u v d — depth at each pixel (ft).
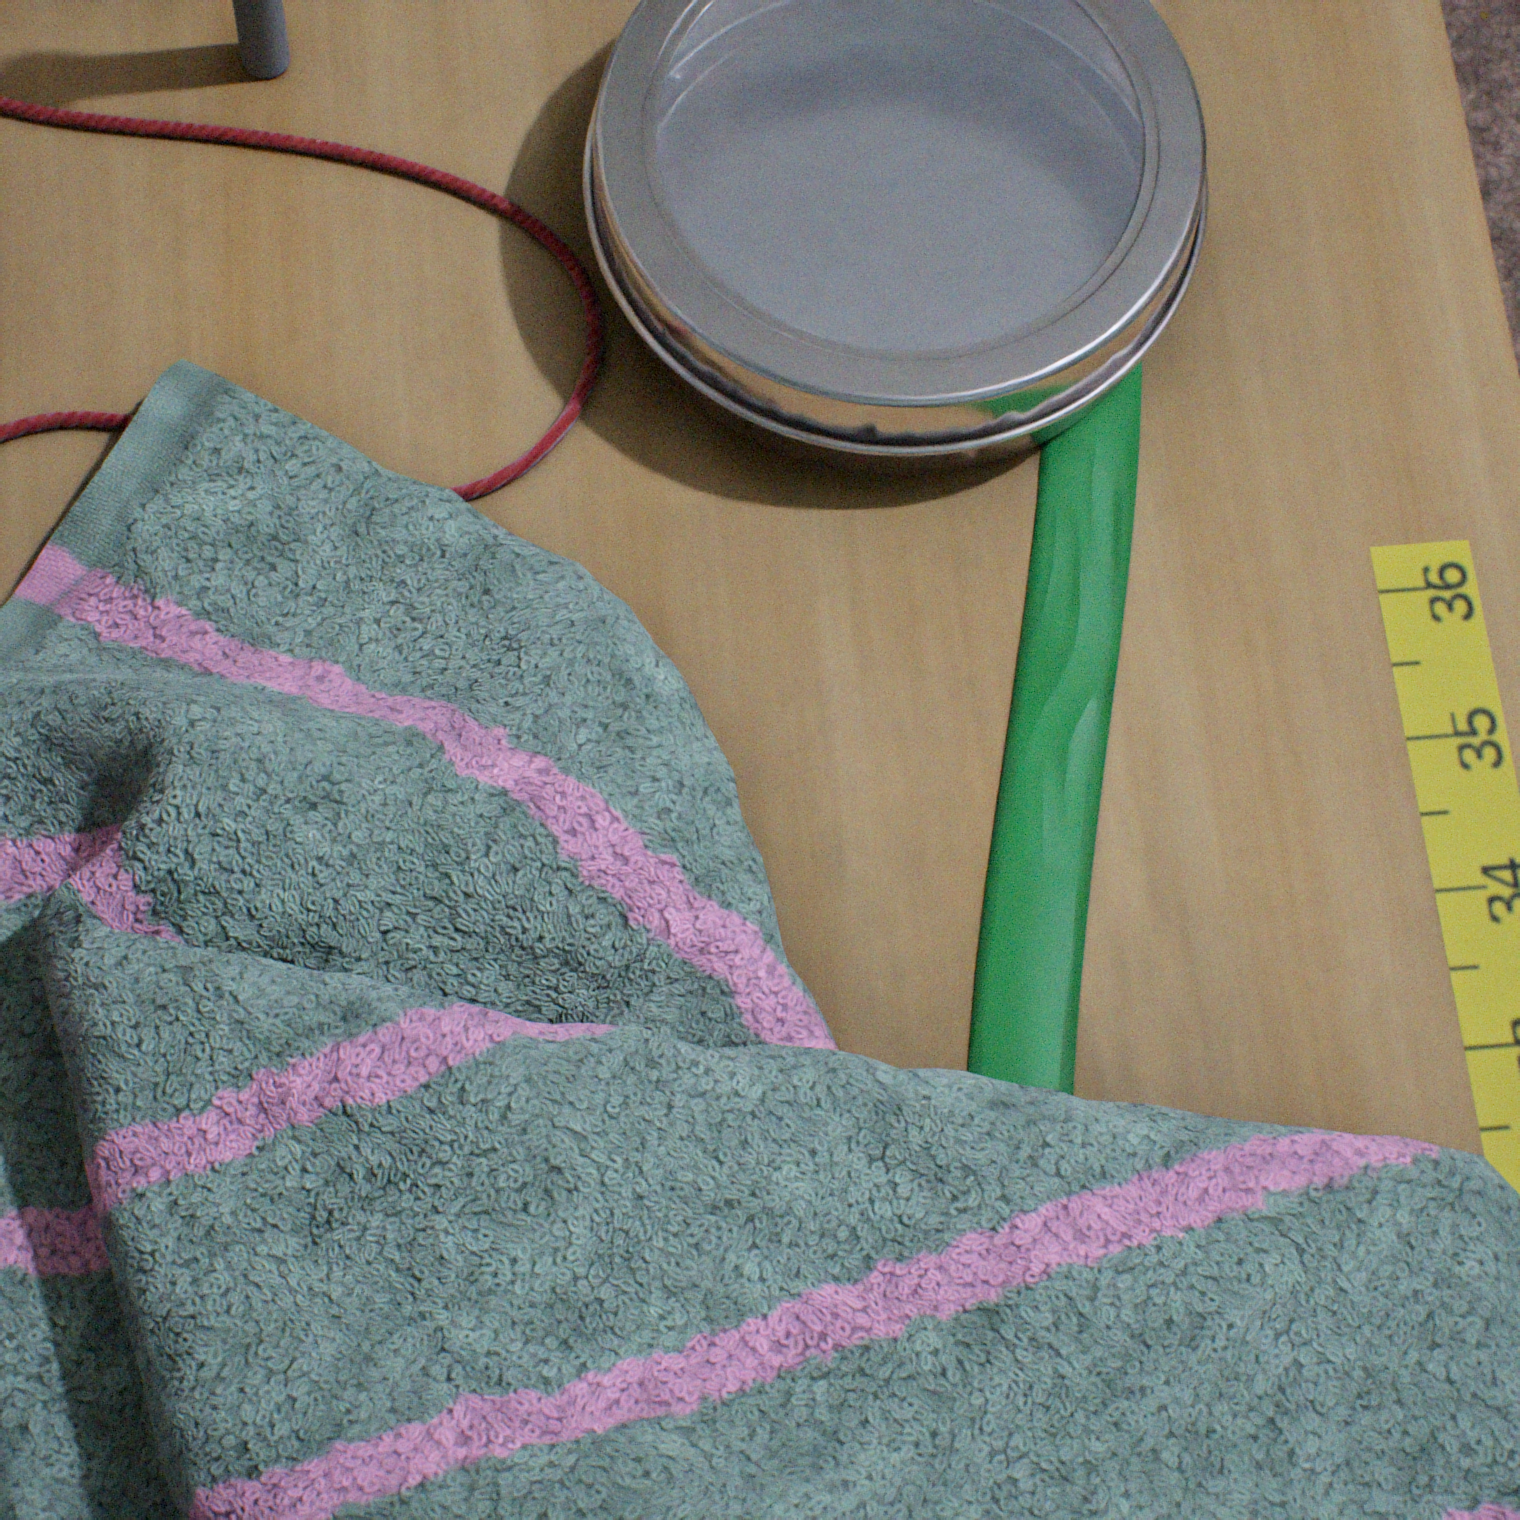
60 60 2.000
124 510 1.862
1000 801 1.850
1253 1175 1.672
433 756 1.750
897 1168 1.657
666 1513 1.559
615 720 1.767
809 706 1.867
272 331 1.939
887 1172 1.657
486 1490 1.566
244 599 1.847
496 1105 1.653
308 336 1.939
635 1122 1.659
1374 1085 1.800
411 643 1.821
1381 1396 1.645
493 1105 1.653
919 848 1.839
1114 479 1.925
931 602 1.894
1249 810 1.855
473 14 2.024
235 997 1.673
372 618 1.835
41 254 1.952
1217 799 1.857
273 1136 1.661
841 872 1.832
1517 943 1.832
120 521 1.860
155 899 1.718
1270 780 1.862
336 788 1.727
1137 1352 1.626
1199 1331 1.636
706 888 1.739
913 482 1.921
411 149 1.988
